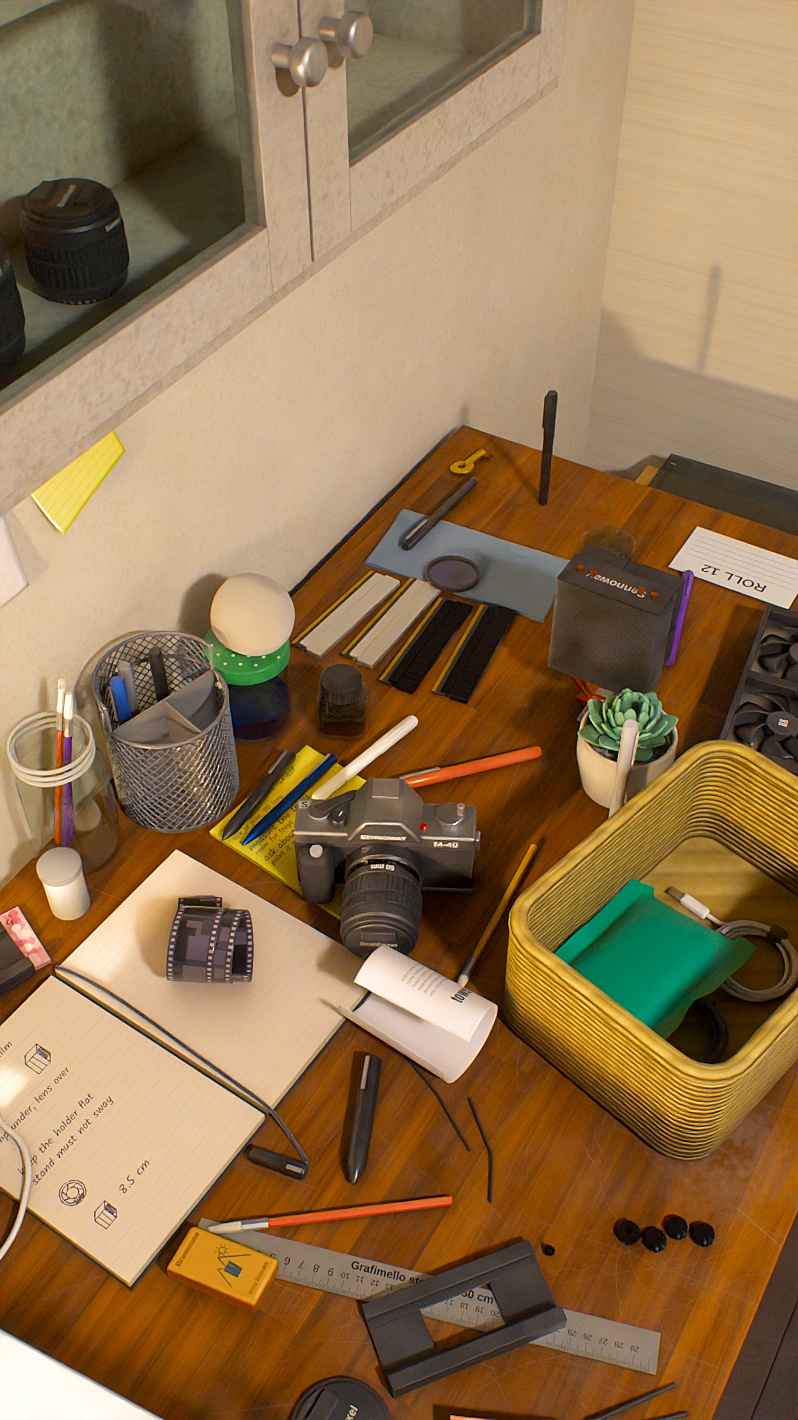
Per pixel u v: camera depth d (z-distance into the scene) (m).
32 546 1.014
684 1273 0.896
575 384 1.897
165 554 1.171
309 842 1.066
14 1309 0.883
